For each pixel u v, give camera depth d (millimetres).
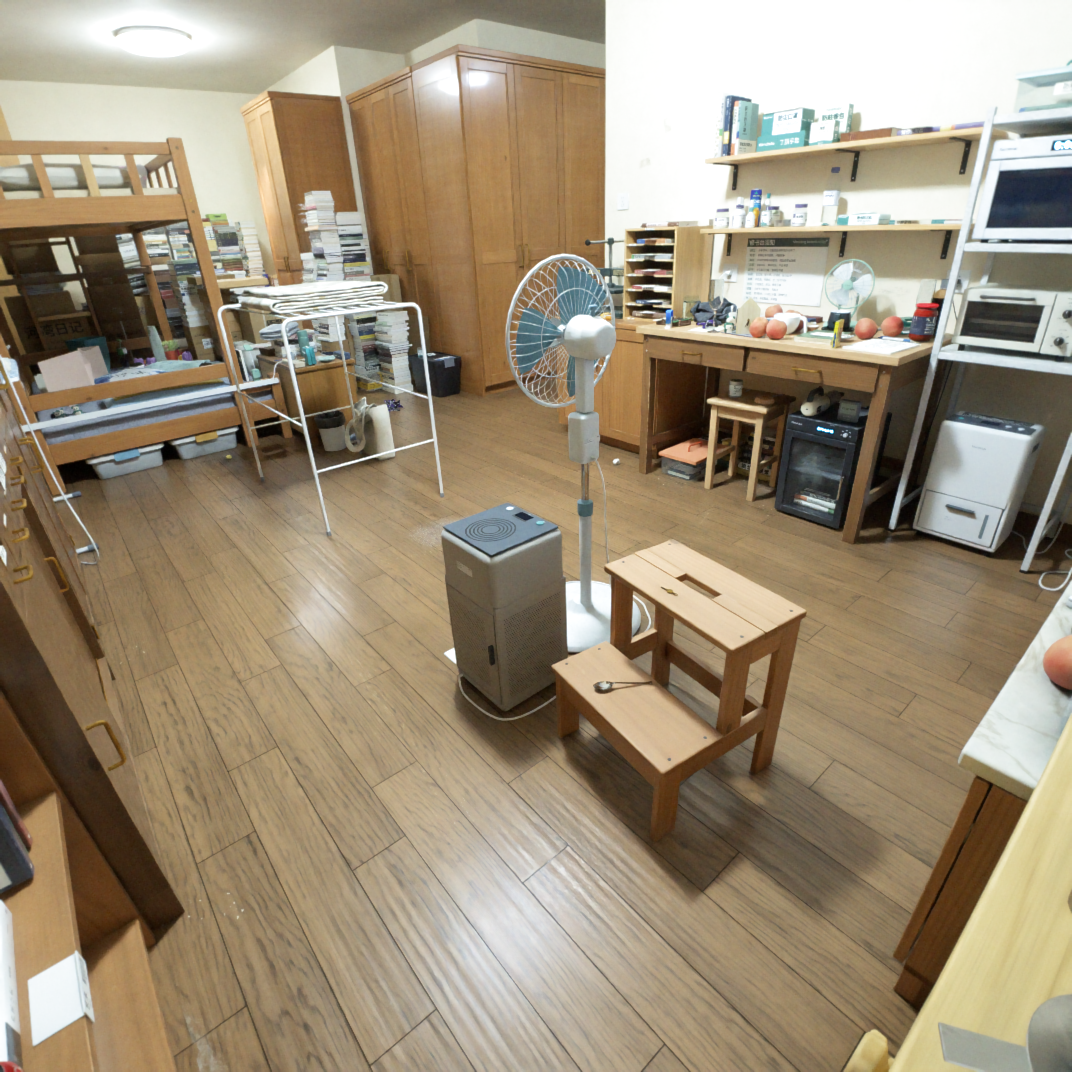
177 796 1416
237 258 6305
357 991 1027
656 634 1589
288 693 1734
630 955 1064
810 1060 908
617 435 3444
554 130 4356
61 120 5153
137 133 5531
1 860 744
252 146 5124
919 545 2348
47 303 4569
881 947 1050
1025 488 2212
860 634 1863
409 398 4837
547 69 4163
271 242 5491
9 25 3711
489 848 1268
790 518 2610
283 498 3064
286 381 3796
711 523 2599
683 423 3375
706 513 2691
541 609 1566
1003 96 2018
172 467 3585
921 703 1585
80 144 2848
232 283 4166
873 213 2347
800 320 2488
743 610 1224
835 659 1763
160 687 1777
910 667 1715
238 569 2412
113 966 989
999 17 1952
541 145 4329
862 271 2569
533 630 1574
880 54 2248
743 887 1166
